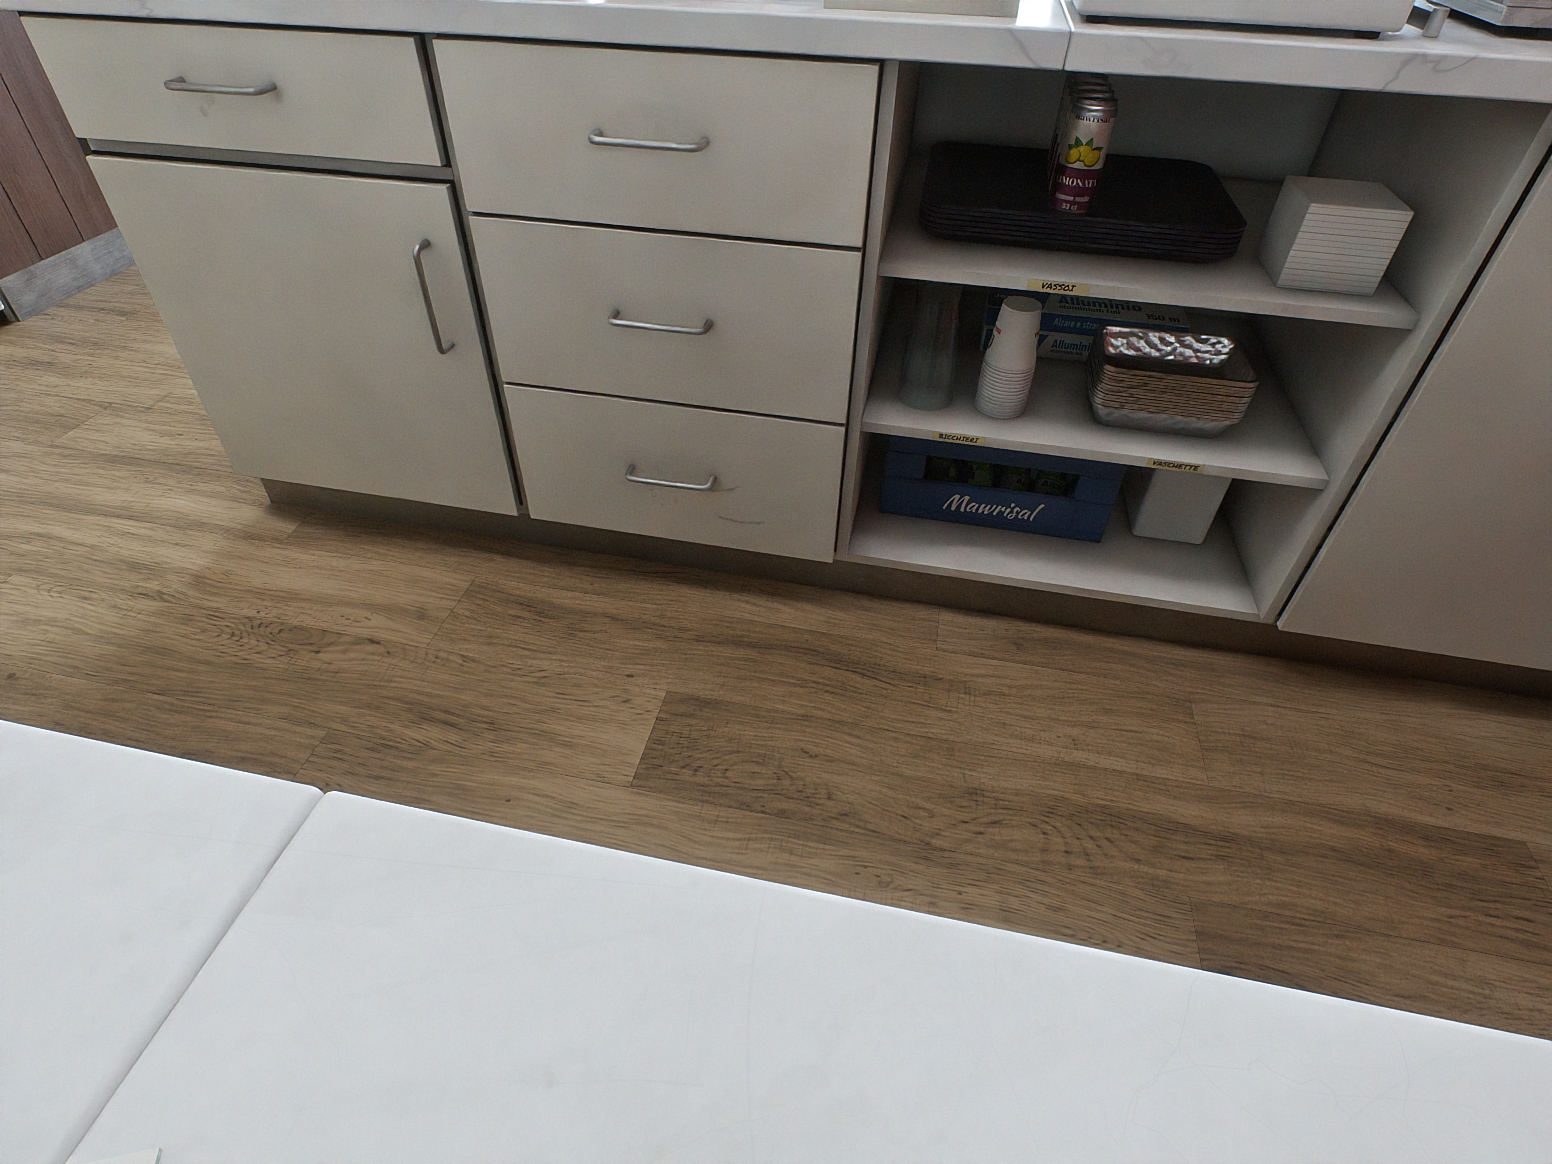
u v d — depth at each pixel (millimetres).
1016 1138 147
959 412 1340
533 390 1349
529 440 1417
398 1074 153
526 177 1127
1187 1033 160
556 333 1273
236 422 1533
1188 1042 159
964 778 1271
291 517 1721
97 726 1316
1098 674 1433
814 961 170
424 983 165
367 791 1237
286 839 189
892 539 1511
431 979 166
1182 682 1423
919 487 1515
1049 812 1229
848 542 1466
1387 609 1280
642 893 180
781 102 1003
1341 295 1095
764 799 1238
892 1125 148
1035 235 1166
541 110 1067
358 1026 159
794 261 1125
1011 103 1473
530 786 1248
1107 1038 159
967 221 1176
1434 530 1181
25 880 179
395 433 1470
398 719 1337
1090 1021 162
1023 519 1513
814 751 1304
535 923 175
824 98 991
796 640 1482
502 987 165
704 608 1539
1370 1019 163
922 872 1155
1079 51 906
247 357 1429
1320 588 1281
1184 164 1349
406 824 191
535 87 1050
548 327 1269
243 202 1239
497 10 999
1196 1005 164
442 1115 148
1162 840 1197
